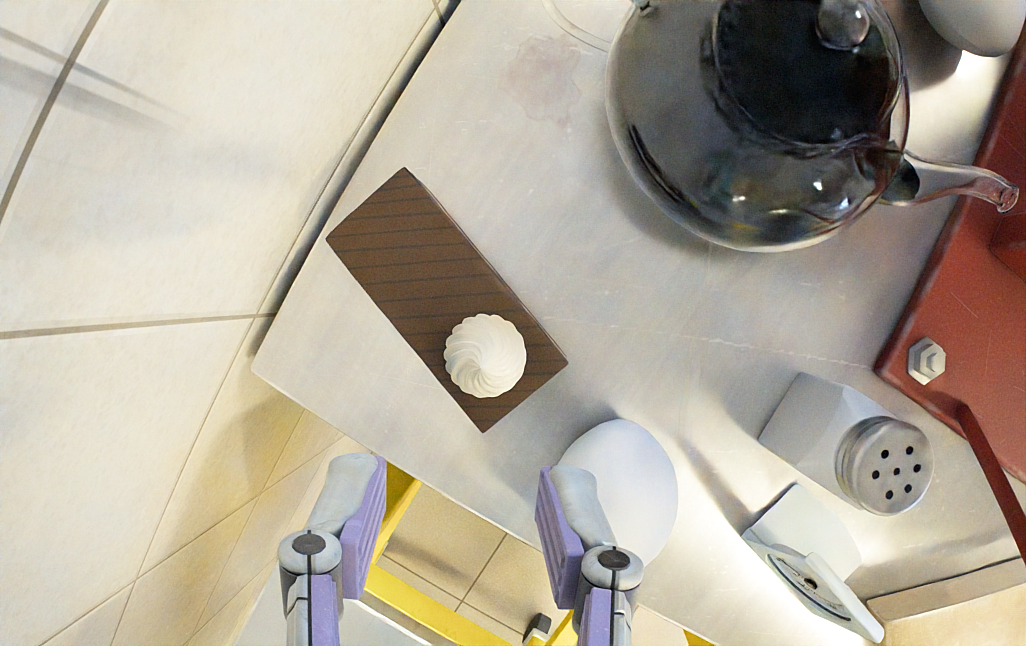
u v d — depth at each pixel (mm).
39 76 123
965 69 299
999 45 257
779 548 290
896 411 313
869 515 316
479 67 320
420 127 324
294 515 766
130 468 278
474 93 321
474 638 331
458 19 320
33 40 115
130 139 169
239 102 212
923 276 303
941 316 295
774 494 320
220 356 318
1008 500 233
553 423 327
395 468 501
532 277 324
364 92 306
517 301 284
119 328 215
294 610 93
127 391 243
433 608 338
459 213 325
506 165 322
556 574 119
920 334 296
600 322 322
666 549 326
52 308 172
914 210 306
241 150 232
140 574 355
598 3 314
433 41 347
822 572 258
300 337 334
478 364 259
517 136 321
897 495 221
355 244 287
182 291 247
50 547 233
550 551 127
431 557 1161
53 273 165
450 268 285
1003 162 287
